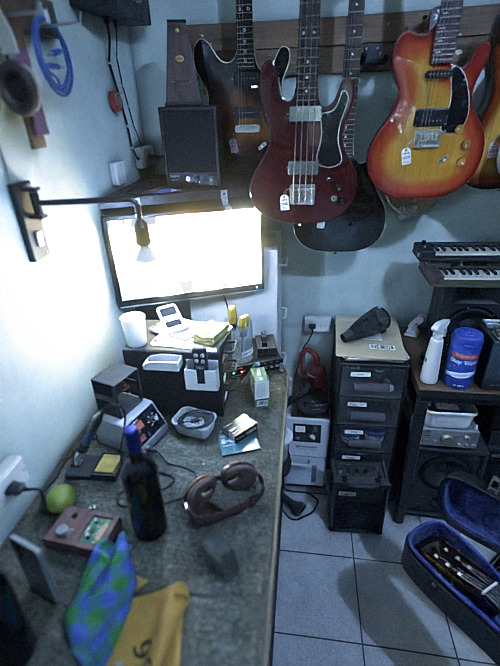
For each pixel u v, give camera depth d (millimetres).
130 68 1546
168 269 1449
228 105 1496
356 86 1350
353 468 1772
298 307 1967
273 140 1264
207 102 1603
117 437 1165
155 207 1821
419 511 1899
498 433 1772
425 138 1279
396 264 1813
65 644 785
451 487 1251
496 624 1009
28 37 999
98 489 1084
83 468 1126
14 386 979
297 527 1875
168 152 1416
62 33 1130
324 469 1988
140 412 1187
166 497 1054
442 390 1500
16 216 967
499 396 1479
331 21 1427
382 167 1347
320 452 1930
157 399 1306
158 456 1176
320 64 1486
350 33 1290
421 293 1862
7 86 837
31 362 1035
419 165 1329
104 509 1030
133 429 831
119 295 1446
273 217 1372
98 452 1197
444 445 1673
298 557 1756
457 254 1502
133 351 1228
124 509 1028
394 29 1418
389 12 1415
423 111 1250
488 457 1691
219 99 1495
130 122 1555
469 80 1221
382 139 1313
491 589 1057
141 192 1415
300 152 1271
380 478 1724
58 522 965
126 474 858
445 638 1499
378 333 1755
